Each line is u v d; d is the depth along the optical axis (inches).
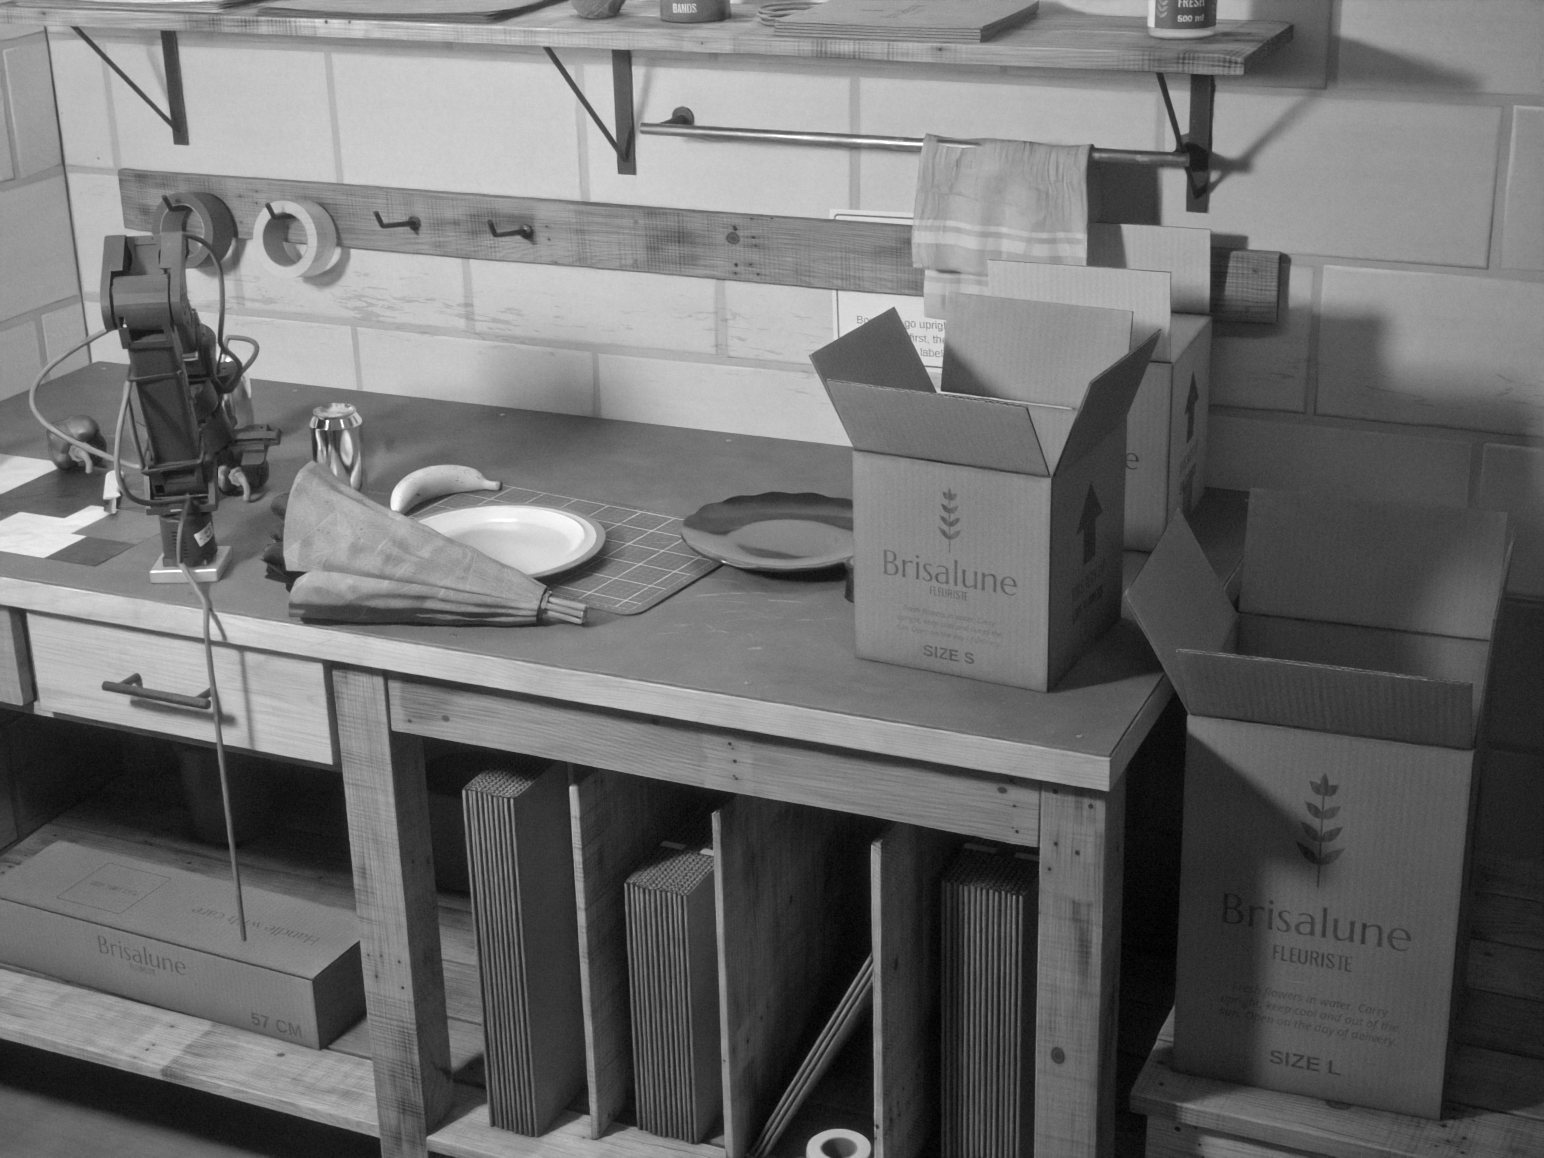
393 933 106.37
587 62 120.69
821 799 94.23
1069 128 111.07
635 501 114.44
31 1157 123.96
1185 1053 96.11
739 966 103.96
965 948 100.47
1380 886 90.31
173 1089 129.61
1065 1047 93.12
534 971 107.06
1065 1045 93.09
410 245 128.07
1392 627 97.89
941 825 92.23
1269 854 91.54
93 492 117.88
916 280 116.12
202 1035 118.85
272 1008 117.59
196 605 103.10
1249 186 108.36
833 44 103.55
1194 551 98.75
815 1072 104.26
